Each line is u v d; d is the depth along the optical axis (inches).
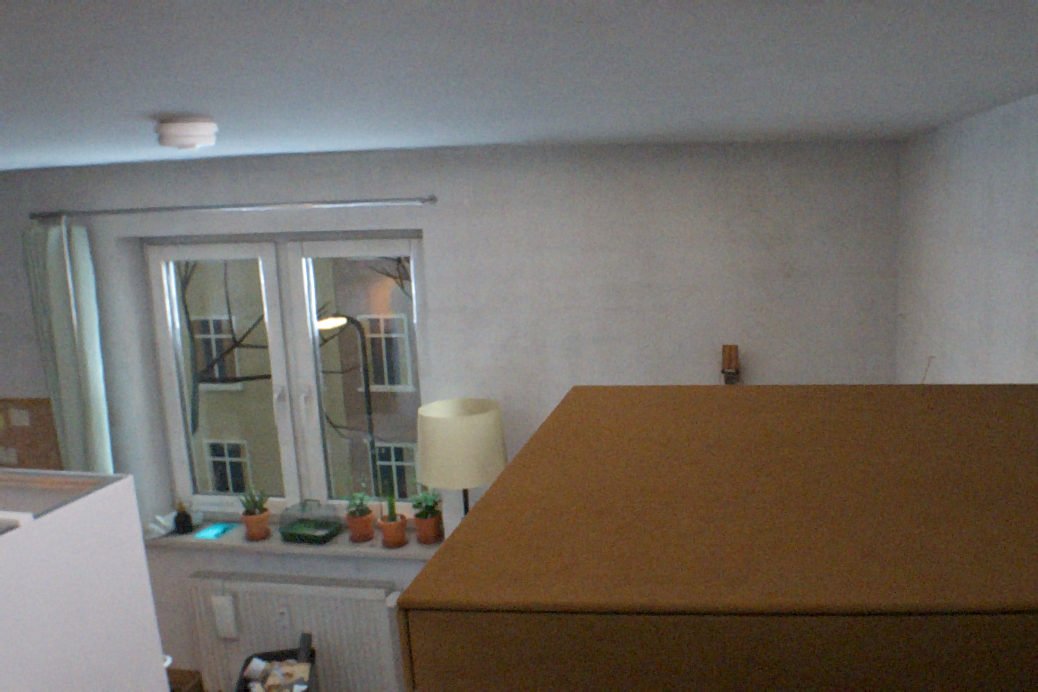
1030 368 57.00
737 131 102.98
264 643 153.41
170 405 157.72
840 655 12.13
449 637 12.31
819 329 139.02
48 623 69.35
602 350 142.73
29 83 35.66
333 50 32.49
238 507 160.33
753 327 139.88
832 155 133.86
